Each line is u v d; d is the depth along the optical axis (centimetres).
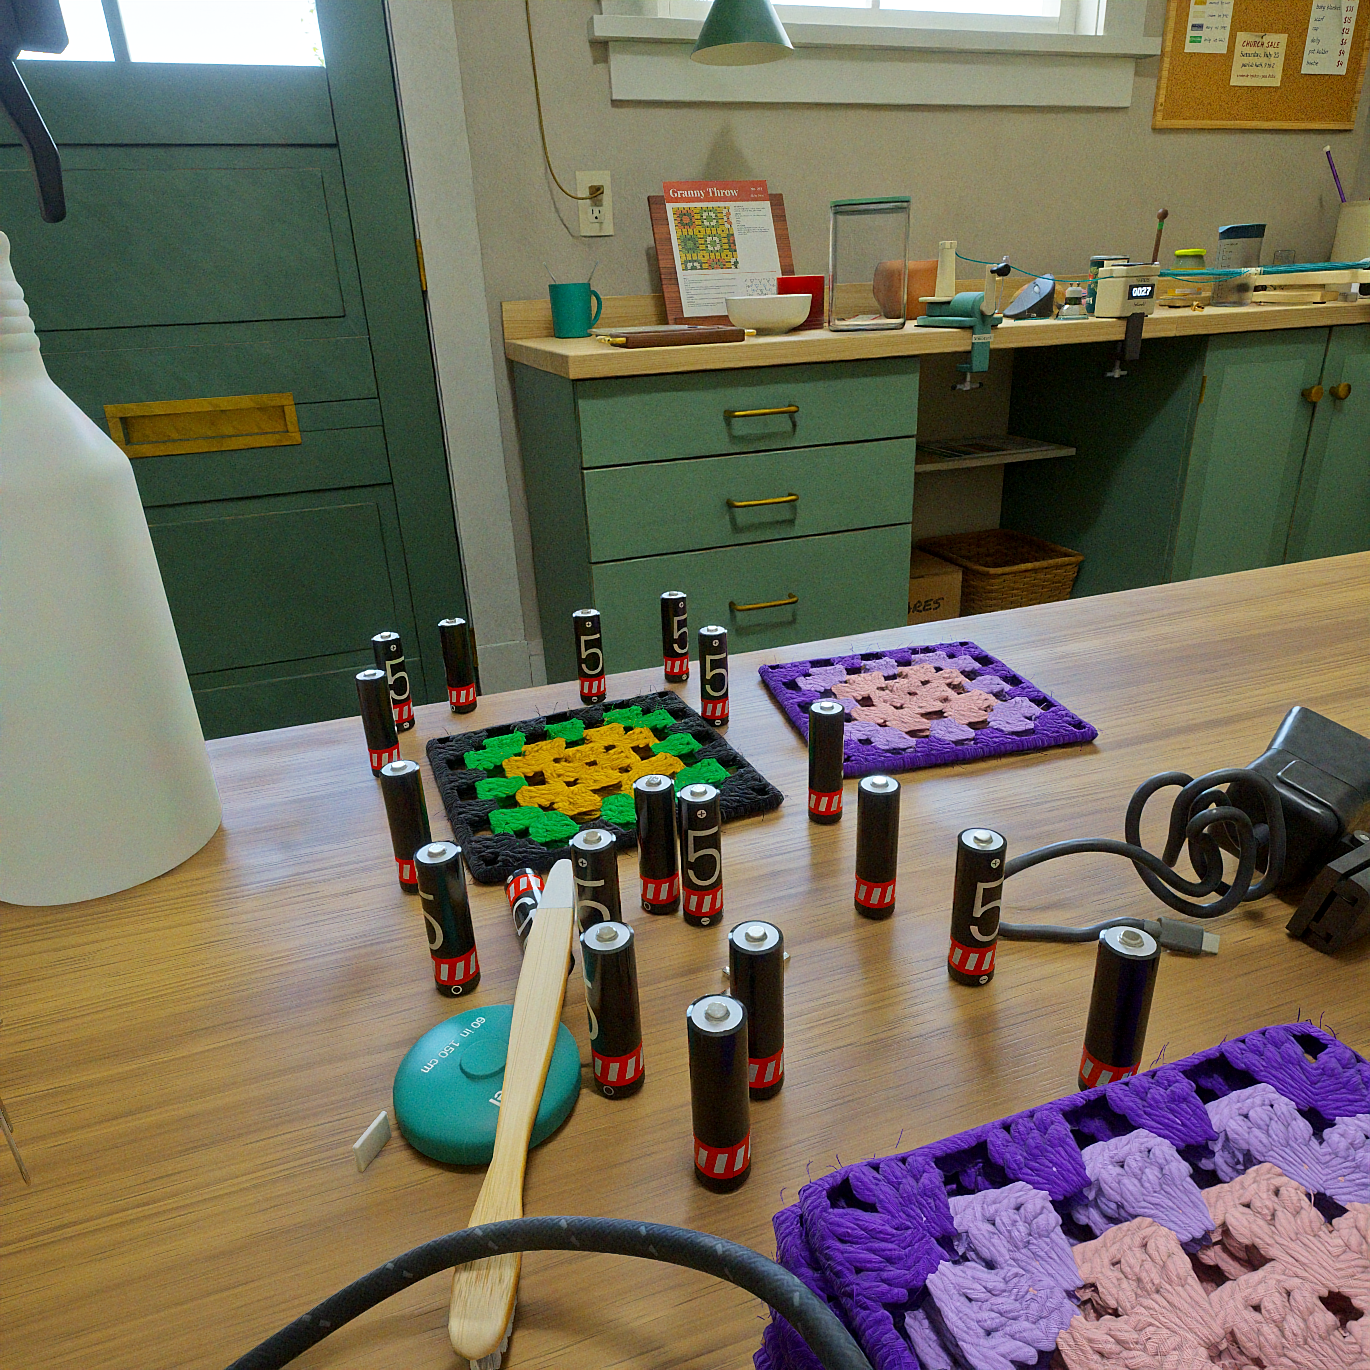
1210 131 225.9
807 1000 29.1
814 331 167.5
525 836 38.5
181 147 163.0
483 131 177.4
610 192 187.7
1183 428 183.4
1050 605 62.4
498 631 210.5
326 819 40.5
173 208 165.2
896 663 52.4
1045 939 31.3
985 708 47.8
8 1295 21.4
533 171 182.5
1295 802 31.3
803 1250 17.4
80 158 159.1
